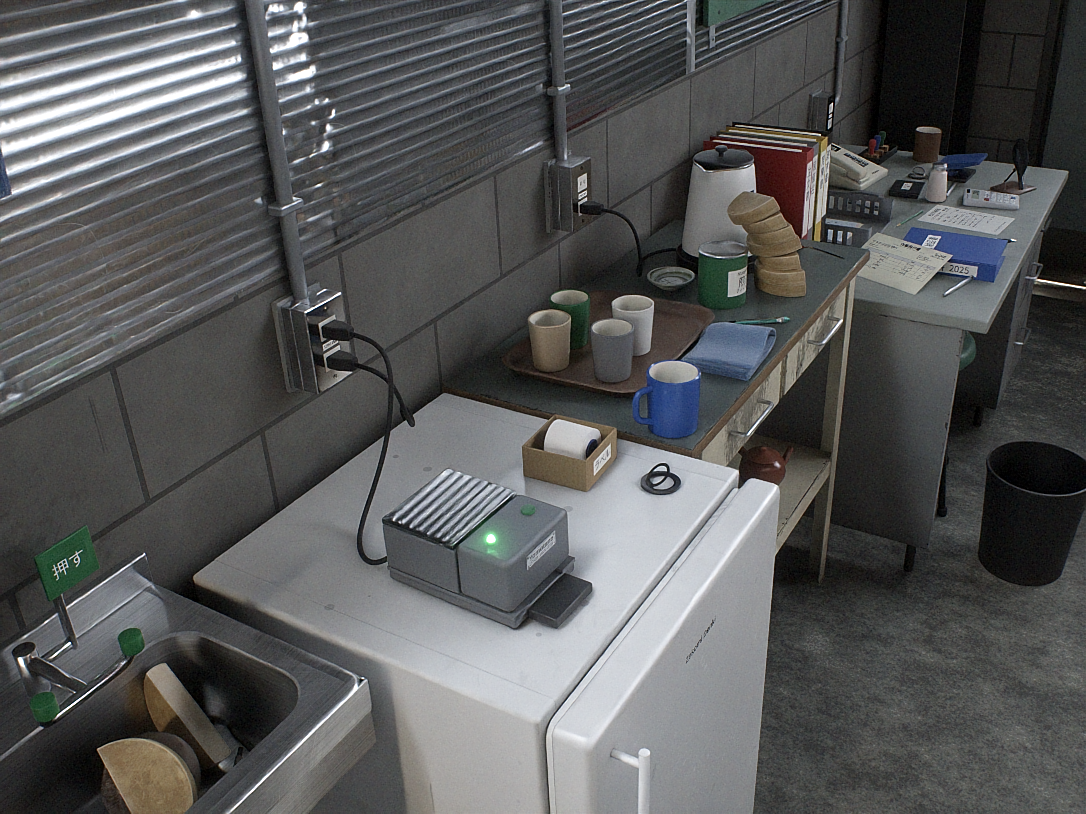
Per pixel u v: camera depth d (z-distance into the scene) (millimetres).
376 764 1362
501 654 1241
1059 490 2703
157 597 1354
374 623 1299
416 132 1663
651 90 2326
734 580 1433
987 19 3860
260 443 1518
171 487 1390
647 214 2448
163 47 1225
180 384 1365
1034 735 2224
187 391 1378
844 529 2896
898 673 2408
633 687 1197
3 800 1131
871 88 3837
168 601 1346
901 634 2521
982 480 3070
